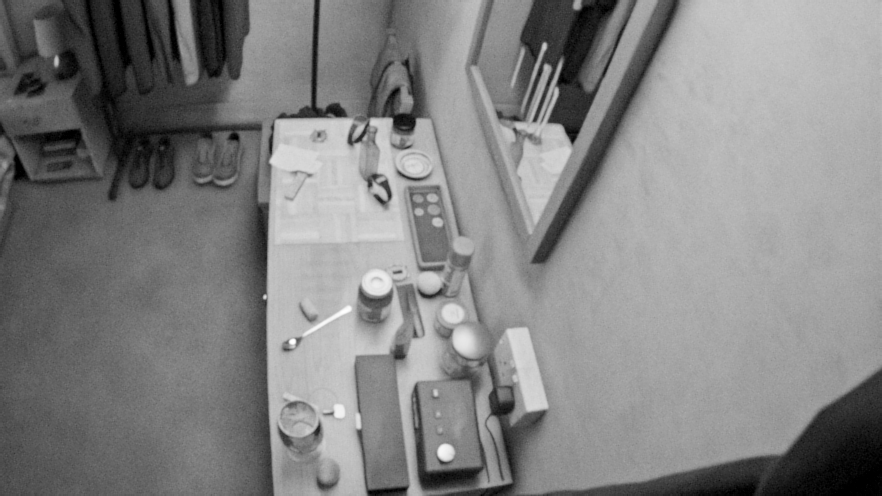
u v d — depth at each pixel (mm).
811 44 288
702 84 423
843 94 267
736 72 376
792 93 317
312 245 1161
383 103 1547
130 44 1485
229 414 1669
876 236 249
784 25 311
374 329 1063
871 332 251
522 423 827
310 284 1101
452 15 1235
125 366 1684
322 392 963
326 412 931
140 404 1614
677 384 474
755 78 354
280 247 1143
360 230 1205
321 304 1077
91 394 1585
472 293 1163
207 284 1957
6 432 1393
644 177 530
